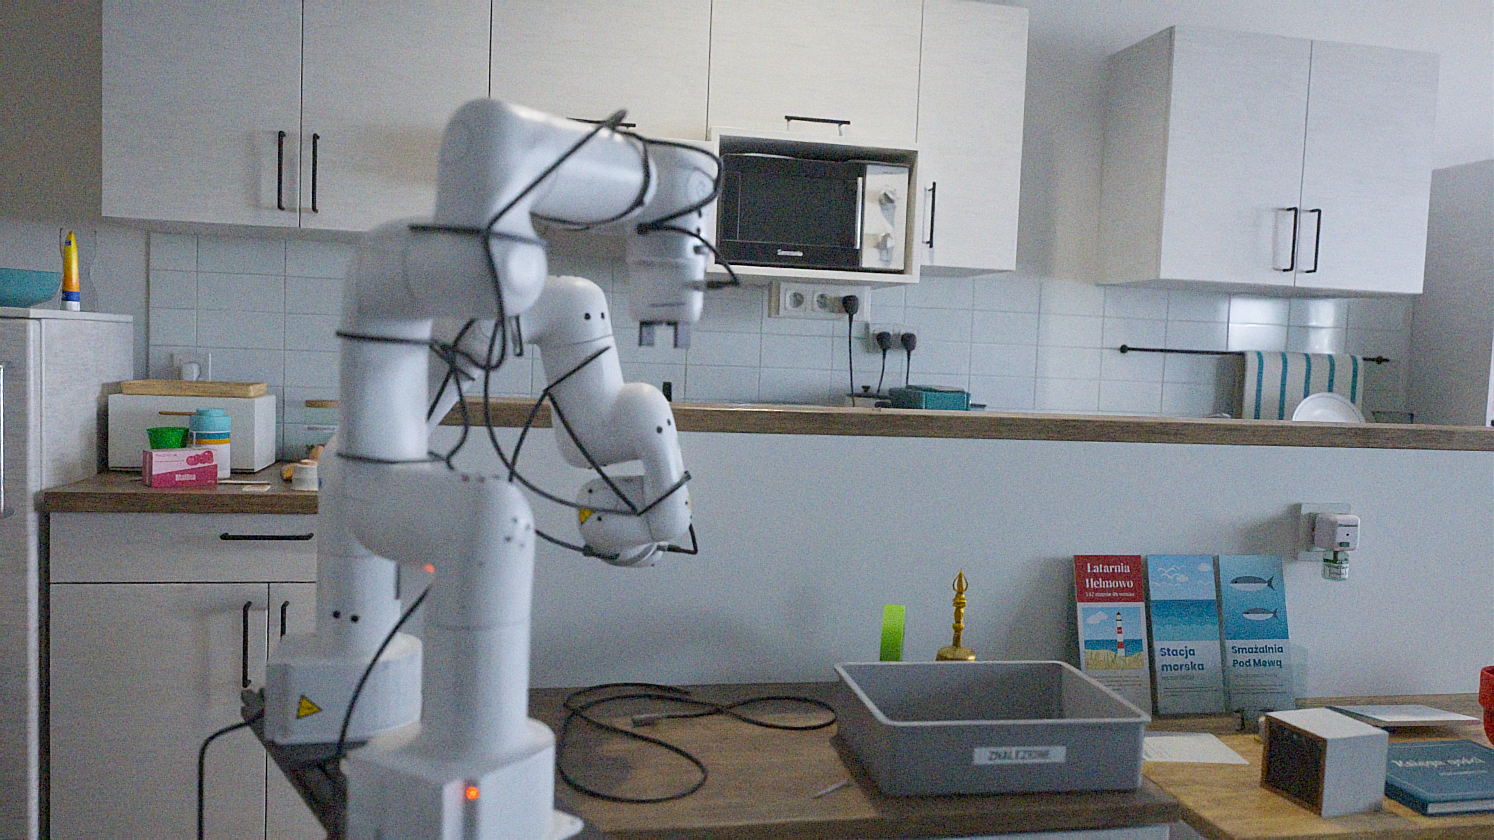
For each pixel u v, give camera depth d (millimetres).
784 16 2639
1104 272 3157
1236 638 1523
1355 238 2996
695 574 1403
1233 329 3302
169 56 2378
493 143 808
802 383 3046
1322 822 1154
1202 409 3301
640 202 935
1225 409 3316
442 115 2499
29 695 2149
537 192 852
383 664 1076
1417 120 3008
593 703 1308
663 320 1020
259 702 1182
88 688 2185
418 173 2497
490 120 811
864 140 2629
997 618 1491
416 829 797
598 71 2561
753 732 1240
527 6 2519
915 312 3097
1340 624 1601
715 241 2668
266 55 2416
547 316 1134
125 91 2365
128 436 2443
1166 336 3260
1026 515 1489
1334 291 3080
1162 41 2899
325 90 2446
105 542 2172
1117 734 1103
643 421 1156
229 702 2240
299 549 2247
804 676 1442
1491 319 3151
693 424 1387
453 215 812
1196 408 3296
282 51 2422
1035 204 3154
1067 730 1093
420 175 2499
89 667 2183
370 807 824
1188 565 1525
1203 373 3293
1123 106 3080
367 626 1086
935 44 2720
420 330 906
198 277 2718
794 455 1418
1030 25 3113
